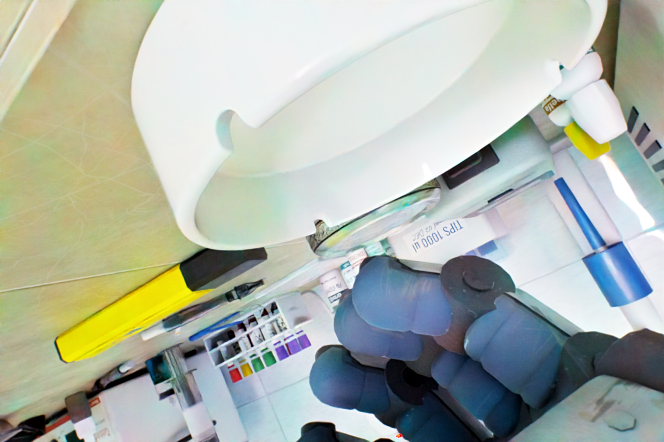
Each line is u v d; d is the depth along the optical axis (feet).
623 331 1.770
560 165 1.678
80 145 0.390
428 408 0.280
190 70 0.278
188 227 0.365
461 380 0.254
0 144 0.345
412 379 0.291
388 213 0.701
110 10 0.280
